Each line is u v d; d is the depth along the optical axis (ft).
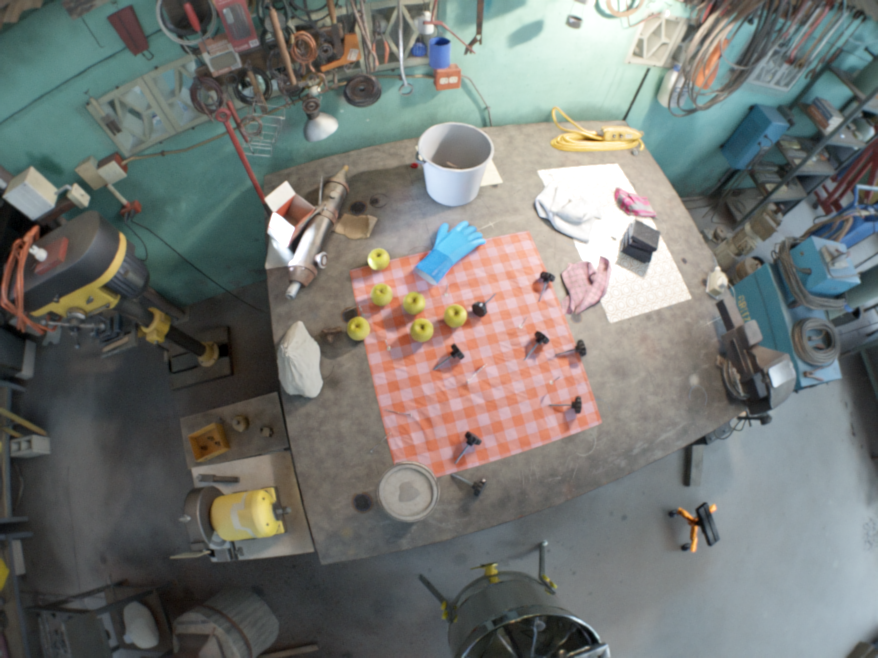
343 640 5.514
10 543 4.772
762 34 3.032
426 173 4.422
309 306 4.345
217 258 6.618
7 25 1.494
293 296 4.099
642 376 4.099
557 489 3.696
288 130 4.520
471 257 4.564
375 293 4.129
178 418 6.862
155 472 6.442
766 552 5.777
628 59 4.366
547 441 3.864
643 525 6.252
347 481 3.718
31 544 5.432
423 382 4.068
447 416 3.952
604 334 4.267
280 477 3.900
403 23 3.415
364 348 4.187
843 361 7.369
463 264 4.531
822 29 3.262
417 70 4.171
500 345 4.208
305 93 4.036
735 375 3.828
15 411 6.609
